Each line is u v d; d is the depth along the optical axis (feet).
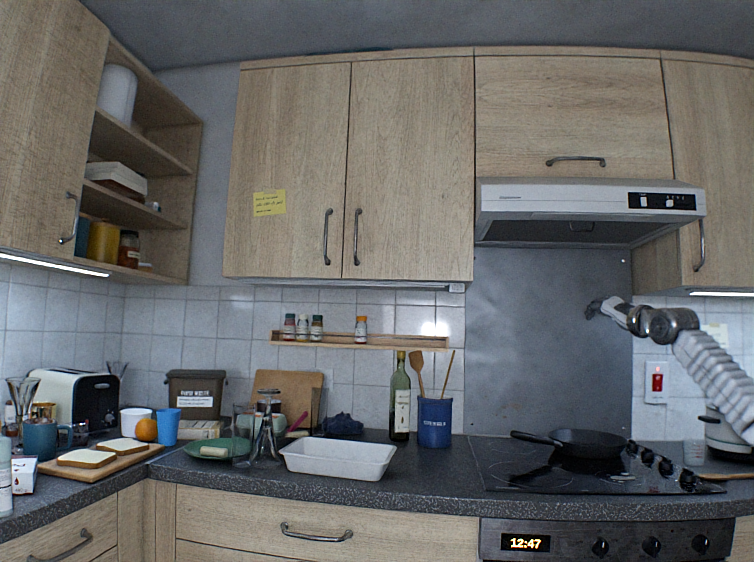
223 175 5.728
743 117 3.773
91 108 3.717
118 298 5.616
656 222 3.687
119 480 2.969
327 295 5.302
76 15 3.386
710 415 3.807
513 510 2.874
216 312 5.506
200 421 4.475
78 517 2.682
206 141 5.827
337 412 5.128
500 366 4.903
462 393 4.938
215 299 5.528
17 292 4.045
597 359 4.749
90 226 4.251
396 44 5.460
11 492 2.109
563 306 4.869
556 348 4.831
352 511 3.157
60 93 3.336
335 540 3.019
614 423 4.644
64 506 2.435
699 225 3.631
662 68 3.951
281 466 3.491
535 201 3.529
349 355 5.180
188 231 5.644
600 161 3.852
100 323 5.282
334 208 4.296
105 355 5.372
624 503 2.774
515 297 4.960
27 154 3.068
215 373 4.860
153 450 3.523
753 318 4.513
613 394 4.681
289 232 4.340
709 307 4.612
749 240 3.658
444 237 4.099
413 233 4.148
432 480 3.293
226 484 3.196
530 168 4.047
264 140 4.494
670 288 3.969
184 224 5.569
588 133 3.998
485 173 4.106
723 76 3.843
